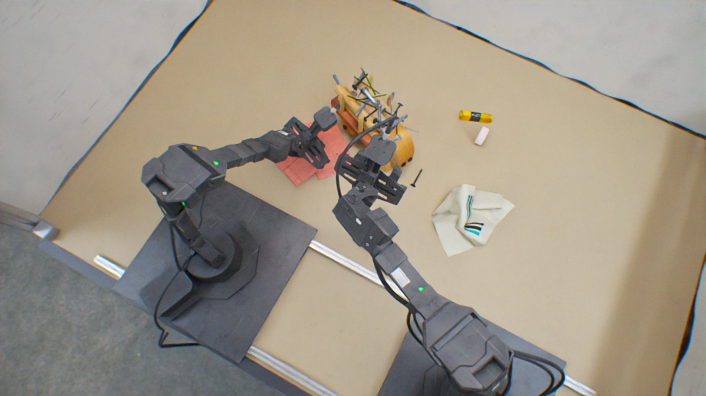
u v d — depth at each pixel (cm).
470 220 114.6
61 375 166.8
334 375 103.0
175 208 71.2
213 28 133.5
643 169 122.4
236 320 103.9
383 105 108.3
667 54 109.2
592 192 119.8
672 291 111.7
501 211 116.4
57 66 98.8
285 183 118.1
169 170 69.4
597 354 106.2
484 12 126.7
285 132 97.1
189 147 74.3
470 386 61.4
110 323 173.3
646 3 100.6
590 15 110.5
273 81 128.2
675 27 102.0
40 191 110.6
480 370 63.9
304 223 112.0
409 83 129.3
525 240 114.9
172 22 127.3
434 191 118.6
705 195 120.4
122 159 119.0
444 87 129.2
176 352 170.5
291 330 106.0
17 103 94.1
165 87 126.5
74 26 98.3
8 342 170.0
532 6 116.1
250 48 131.6
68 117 108.2
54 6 91.9
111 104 119.2
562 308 109.5
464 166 121.2
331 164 119.8
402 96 127.8
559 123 126.4
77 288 177.2
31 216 106.2
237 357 101.2
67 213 113.7
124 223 113.3
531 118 126.6
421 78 129.9
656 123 127.3
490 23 129.1
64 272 179.1
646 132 126.2
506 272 112.0
